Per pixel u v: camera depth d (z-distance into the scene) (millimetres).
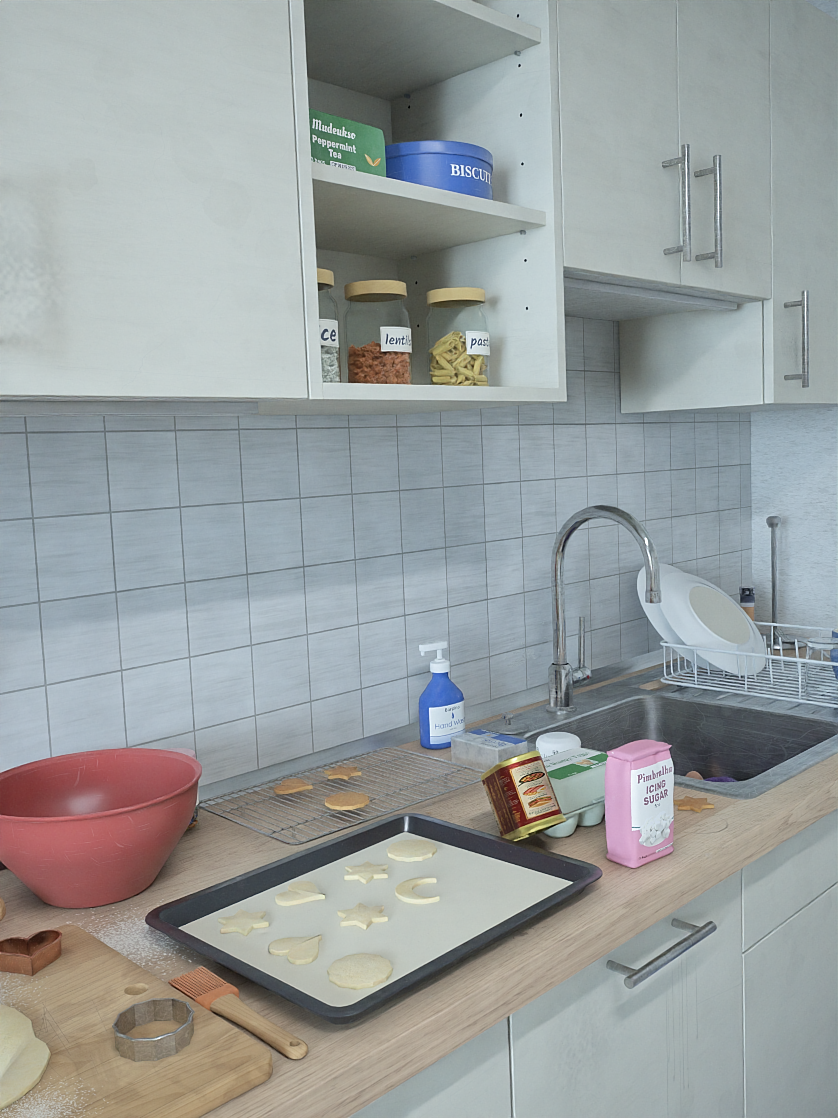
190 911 1044
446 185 1302
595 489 2021
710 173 1611
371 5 1235
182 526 1371
